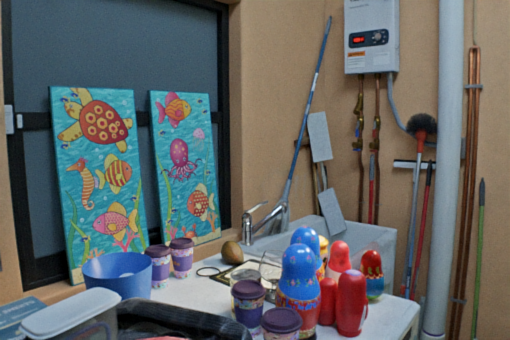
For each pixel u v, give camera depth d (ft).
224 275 3.861
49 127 3.548
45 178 3.584
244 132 5.464
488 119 5.365
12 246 3.097
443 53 5.334
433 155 5.985
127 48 4.297
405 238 6.441
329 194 6.797
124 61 4.284
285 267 2.583
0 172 2.984
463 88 5.557
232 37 5.384
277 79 5.991
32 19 3.417
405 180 6.347
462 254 5.809
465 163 5.589
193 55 5.107
